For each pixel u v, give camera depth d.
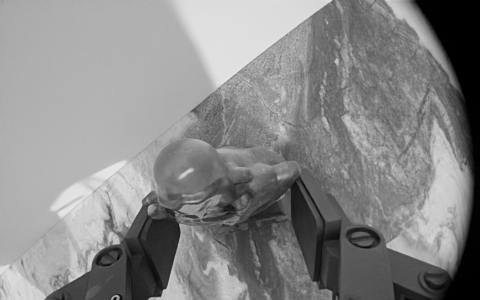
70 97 0.119
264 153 0.083
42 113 0.117
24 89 0.099
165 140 0.209
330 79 0.171
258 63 0.189
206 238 0.191
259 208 0.097
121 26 0.102
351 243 0.067
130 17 0.101
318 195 0.083
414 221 0.147
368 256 0.058
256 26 0.155
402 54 0.156
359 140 0.162
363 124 0.162
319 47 0.175
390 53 0.158
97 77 0.119
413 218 0.147
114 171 0.219
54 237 0.240
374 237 0.066
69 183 0.190
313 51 0.177
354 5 0.168
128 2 0.094
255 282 0.177
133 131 0.181
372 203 0.157
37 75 0.098
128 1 0.093
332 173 0.166
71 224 0.234
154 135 0.204
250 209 0.090
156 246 0.093
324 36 0.175
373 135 0.160
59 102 0.118
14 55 0.084
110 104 0.142
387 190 0.154
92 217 0.227
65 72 0.105
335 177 0.166
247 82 0.191
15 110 0.105
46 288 0.240
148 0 0.098
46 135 0.131
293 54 0.181
